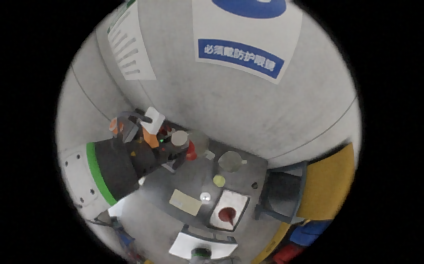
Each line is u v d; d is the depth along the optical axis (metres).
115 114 0.644
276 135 0.321
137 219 0.709
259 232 0.662
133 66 0.268
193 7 0.054
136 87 0.443
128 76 0.351
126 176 0.072
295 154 0.351
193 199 0.454
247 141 0.474
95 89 0.274
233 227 0.343
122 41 0.114
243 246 0.517
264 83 0.183
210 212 0.413
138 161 0.104
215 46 0.149
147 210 0.874
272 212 0.366
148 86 0.392
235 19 0.072
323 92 0.074
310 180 0.223
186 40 0.150
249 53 0.135
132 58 0.221
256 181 0.502
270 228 0.654
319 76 0.059
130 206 0.824
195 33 0.126
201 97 0.334
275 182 0.618
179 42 0.158
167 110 0.556
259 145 0.454
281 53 0.094
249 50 0.128
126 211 0.727
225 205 0.434
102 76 0.293
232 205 0.432
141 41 0.145
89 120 0.295
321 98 0.090
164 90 0.378
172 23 0.100
